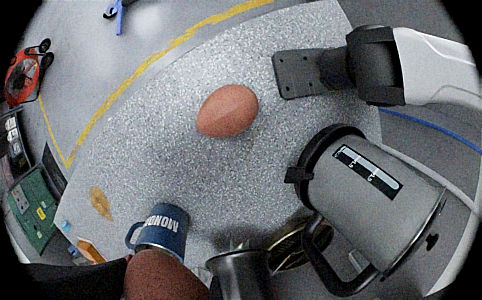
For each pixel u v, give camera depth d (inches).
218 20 33.23
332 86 7.77
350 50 4.21
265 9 33.35
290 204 11.20
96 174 8.08
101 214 9.23
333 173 7.30
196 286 2.42
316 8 6.54
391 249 3.13
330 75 6.92
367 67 3.73
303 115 8.95
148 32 30.78
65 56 22.93
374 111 9.69
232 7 32.11
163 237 6.83
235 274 7.01
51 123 29.60
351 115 9.46
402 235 2.93
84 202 8.59
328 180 7.48
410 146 16.29
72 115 32.55
